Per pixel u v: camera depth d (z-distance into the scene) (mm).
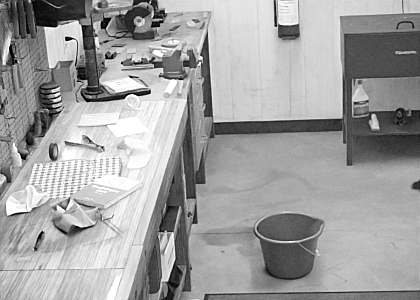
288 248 4440
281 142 6311
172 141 3860
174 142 3876
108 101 4477
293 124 6453
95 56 4375
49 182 3520
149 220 3163
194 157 5097
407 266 4613
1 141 3755
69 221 3086
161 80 4751
